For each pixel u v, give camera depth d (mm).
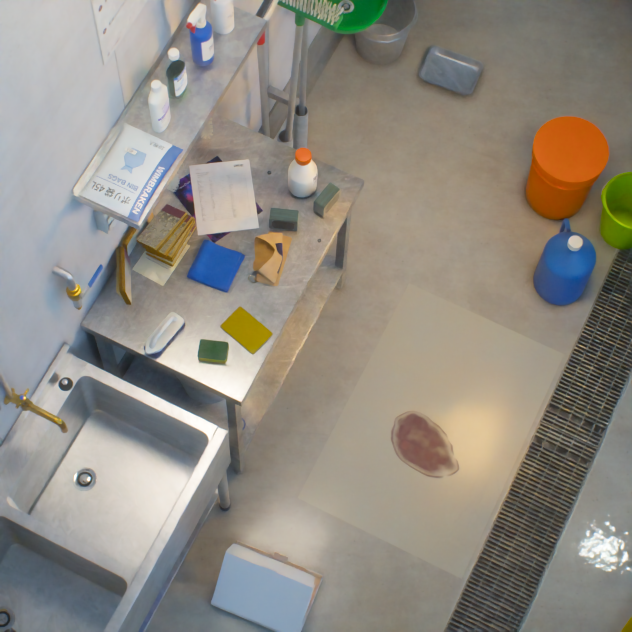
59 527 4891
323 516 5465
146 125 4342
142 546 4872
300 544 5417
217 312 4847
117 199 4217
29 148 3795
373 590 5353
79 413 4955
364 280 5882
